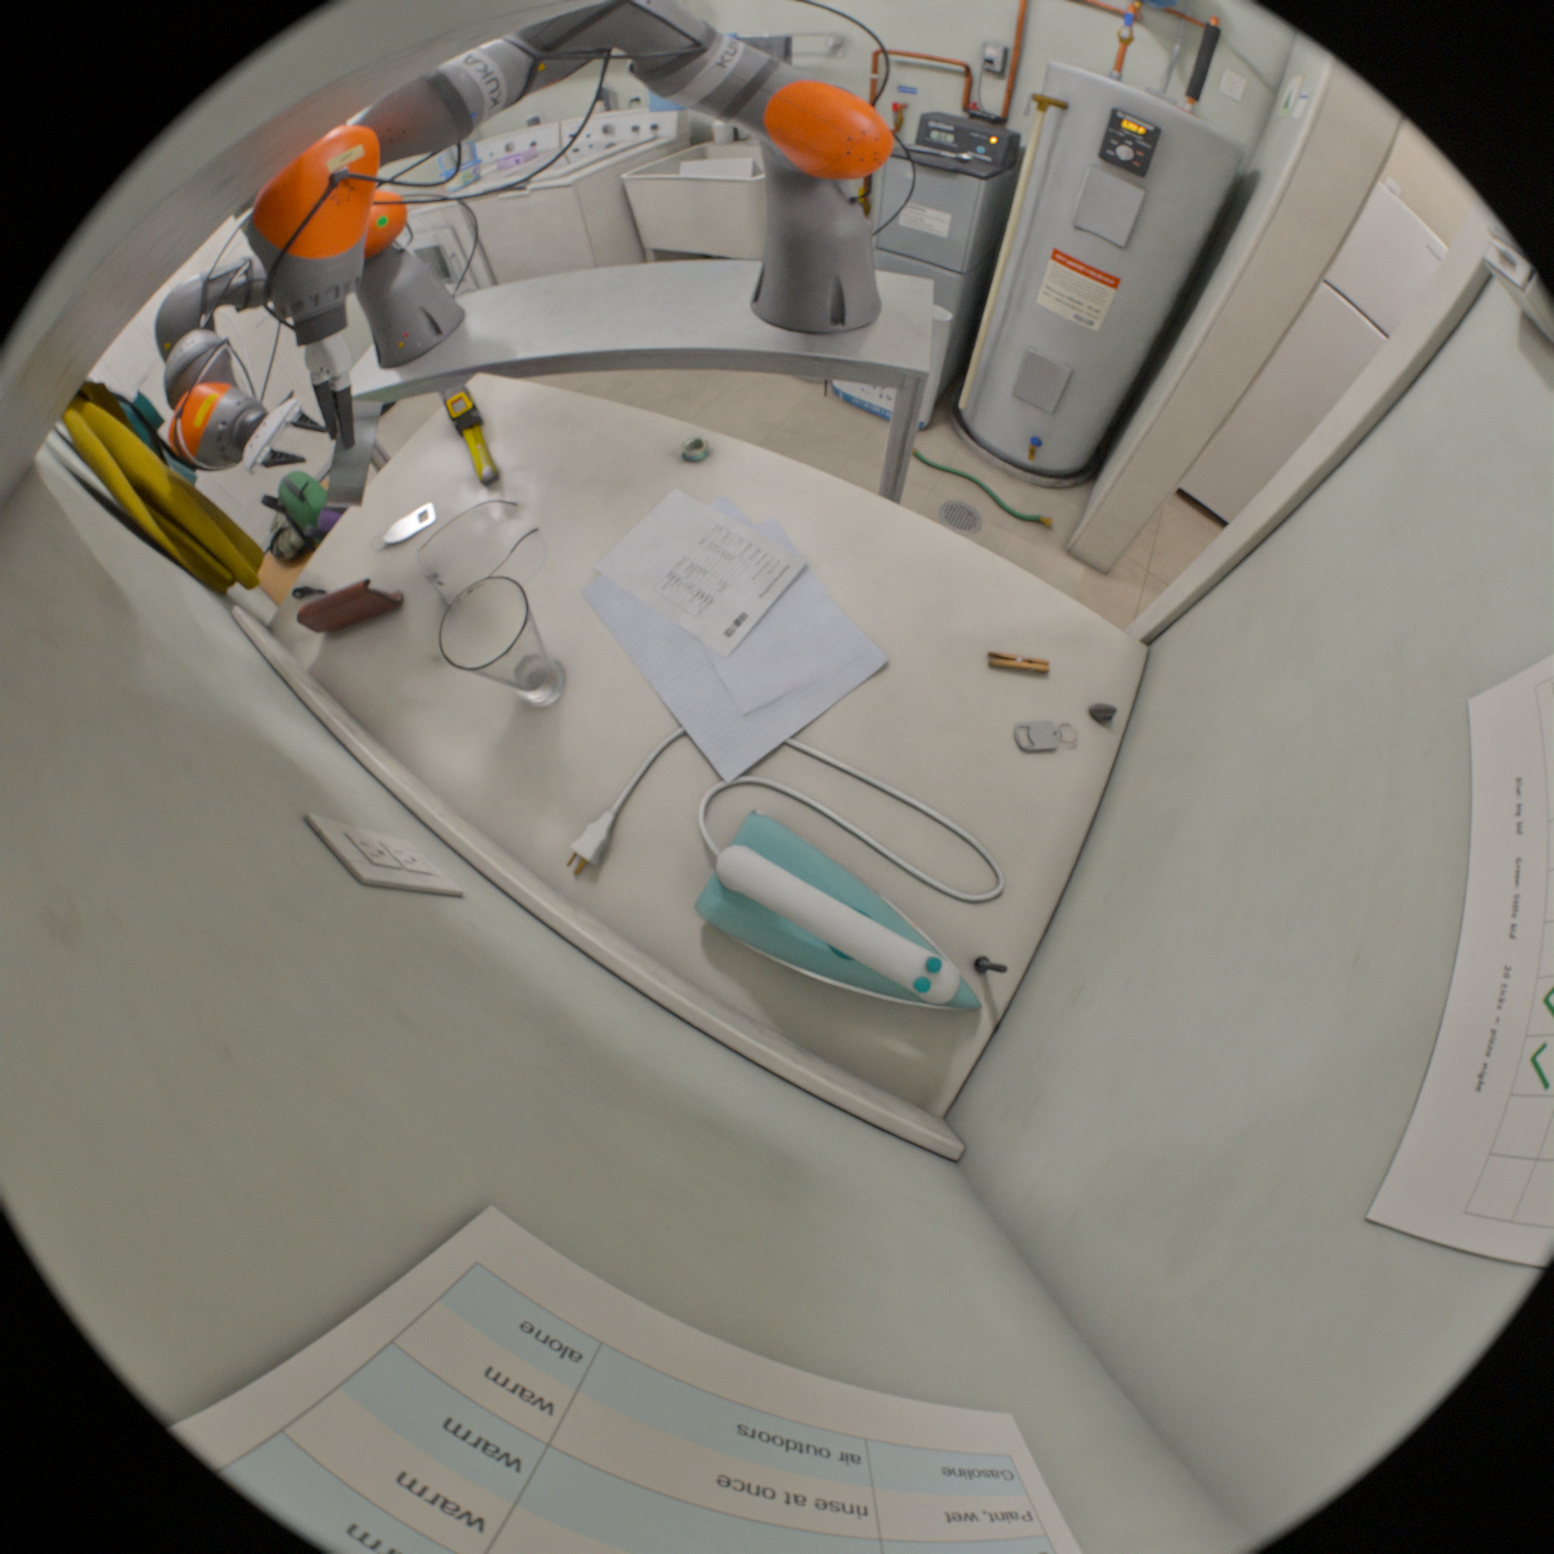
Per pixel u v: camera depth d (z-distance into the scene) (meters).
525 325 0.801
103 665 0.139
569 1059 0.243
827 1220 0.212
